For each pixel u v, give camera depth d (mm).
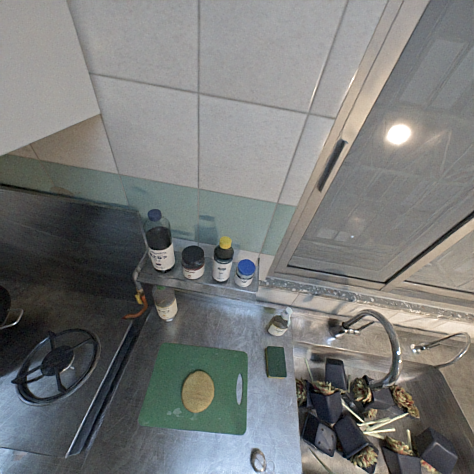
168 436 569
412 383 894
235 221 556
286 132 383
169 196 523
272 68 320
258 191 481
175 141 421
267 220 540
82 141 446
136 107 384
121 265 746
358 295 752
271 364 701
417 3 277
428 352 837
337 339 821
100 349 721
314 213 541
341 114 372
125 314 926
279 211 514
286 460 566
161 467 527
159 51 322
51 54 280
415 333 828
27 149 477
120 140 434
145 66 338
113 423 572
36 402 604
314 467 699
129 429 568
